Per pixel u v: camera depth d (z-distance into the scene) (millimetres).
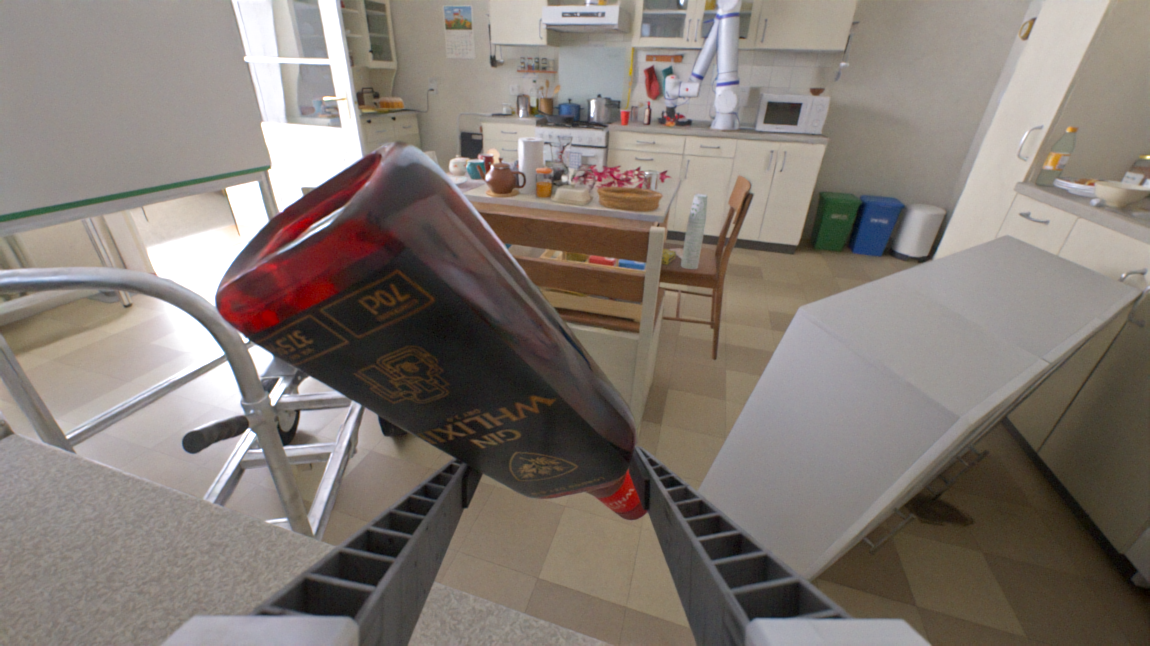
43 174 1229
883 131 3568
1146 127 1745
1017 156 1931
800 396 1038
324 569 89
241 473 1265
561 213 1981
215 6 1558
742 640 73
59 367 2059
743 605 82
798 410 1050
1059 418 1546
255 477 1546
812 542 1097
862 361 900
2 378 1249
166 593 338
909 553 1369
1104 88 1733
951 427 793
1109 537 1310
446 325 96
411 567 96
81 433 1417
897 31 3287
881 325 975
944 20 3189
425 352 102
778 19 3192
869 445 925
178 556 364
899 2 3217
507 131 3873
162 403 1865
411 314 93
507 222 1457
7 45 1131
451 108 4532
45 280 610
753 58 3607
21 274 606
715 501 1368
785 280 3209
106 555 362
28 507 399
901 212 3769
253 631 65
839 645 64
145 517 394
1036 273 1306
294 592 81
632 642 1131
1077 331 1067
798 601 86
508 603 1205
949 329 1000
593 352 1663
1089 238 1549
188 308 658
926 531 1438
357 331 96
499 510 1459
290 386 1602
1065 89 1775
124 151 1388
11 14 1128
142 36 1382
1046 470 1649
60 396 1884
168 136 1491
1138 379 1304
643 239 1347
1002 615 1216
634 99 3993
